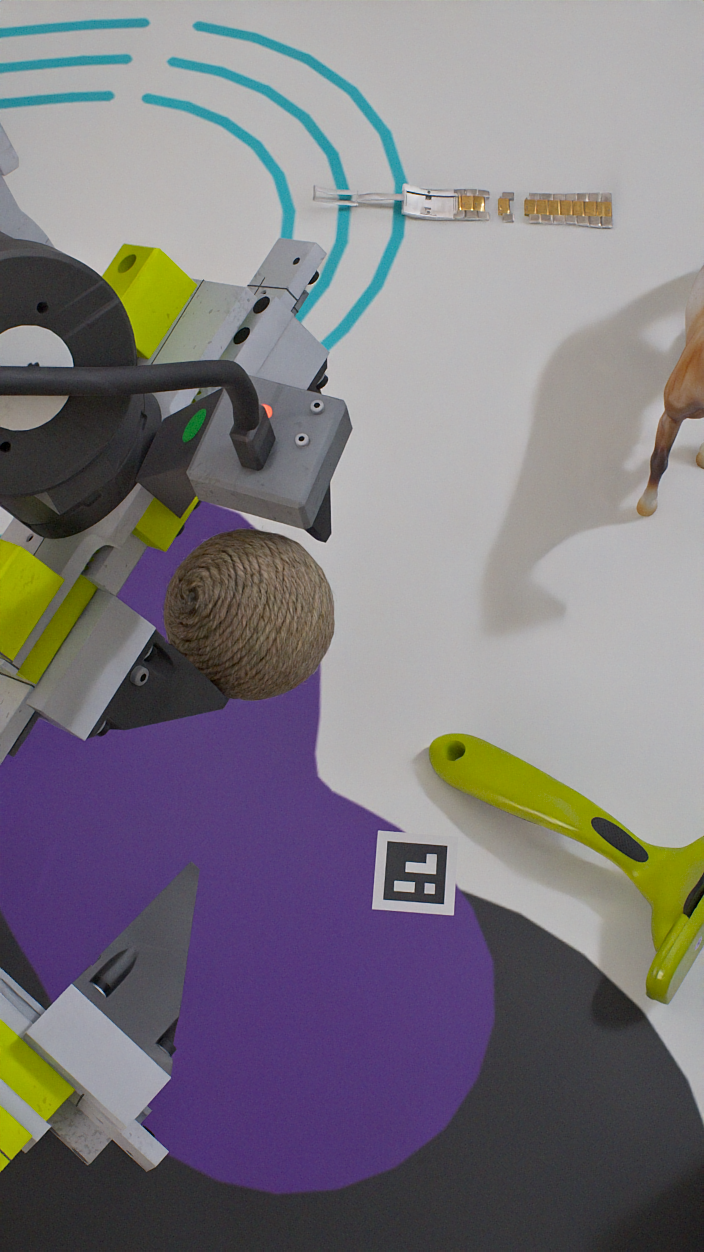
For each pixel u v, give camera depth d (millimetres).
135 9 1186
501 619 1030
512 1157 921
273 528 1049
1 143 486
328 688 1013
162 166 1141
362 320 1101
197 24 1182
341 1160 919
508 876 975
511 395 1084
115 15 1184
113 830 981
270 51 1175
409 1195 913
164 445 567
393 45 1178
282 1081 933
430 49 1178
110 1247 902
